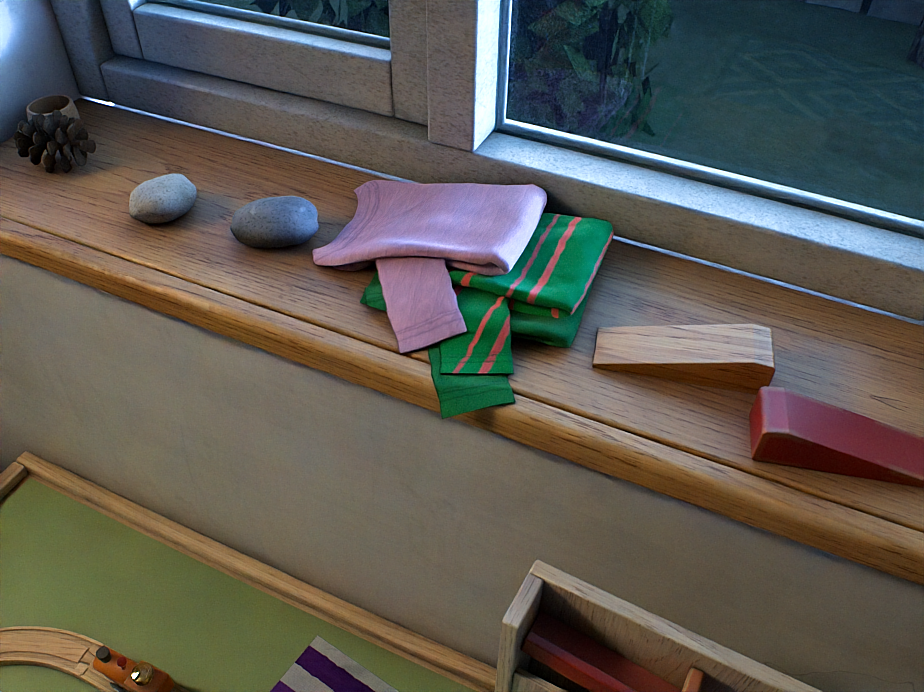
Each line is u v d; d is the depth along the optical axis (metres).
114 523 0.963
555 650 0.507
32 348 0.830
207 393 0.727
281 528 0.846
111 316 0.713
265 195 0.704
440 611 0.811
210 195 0.703
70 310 0.739
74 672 0.814
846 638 0.558
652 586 0.620
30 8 0.752
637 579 0.623
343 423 0.660
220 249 0.645
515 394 0.536
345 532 0.787
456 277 0.583
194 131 0.786
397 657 0.849
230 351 0.664
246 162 0.744
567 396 0.534
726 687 0.487
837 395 0.538
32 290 0.747
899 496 0.477
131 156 0.750
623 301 0.606
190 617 0.877
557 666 0.512
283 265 0.631
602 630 0.517
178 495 0.912
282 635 0.864
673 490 0.501
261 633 0.865
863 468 0.480
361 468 0.694
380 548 0.777
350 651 0.853
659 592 0.621
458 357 0.552
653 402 0.531
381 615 0.882
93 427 0.894
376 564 0.804
